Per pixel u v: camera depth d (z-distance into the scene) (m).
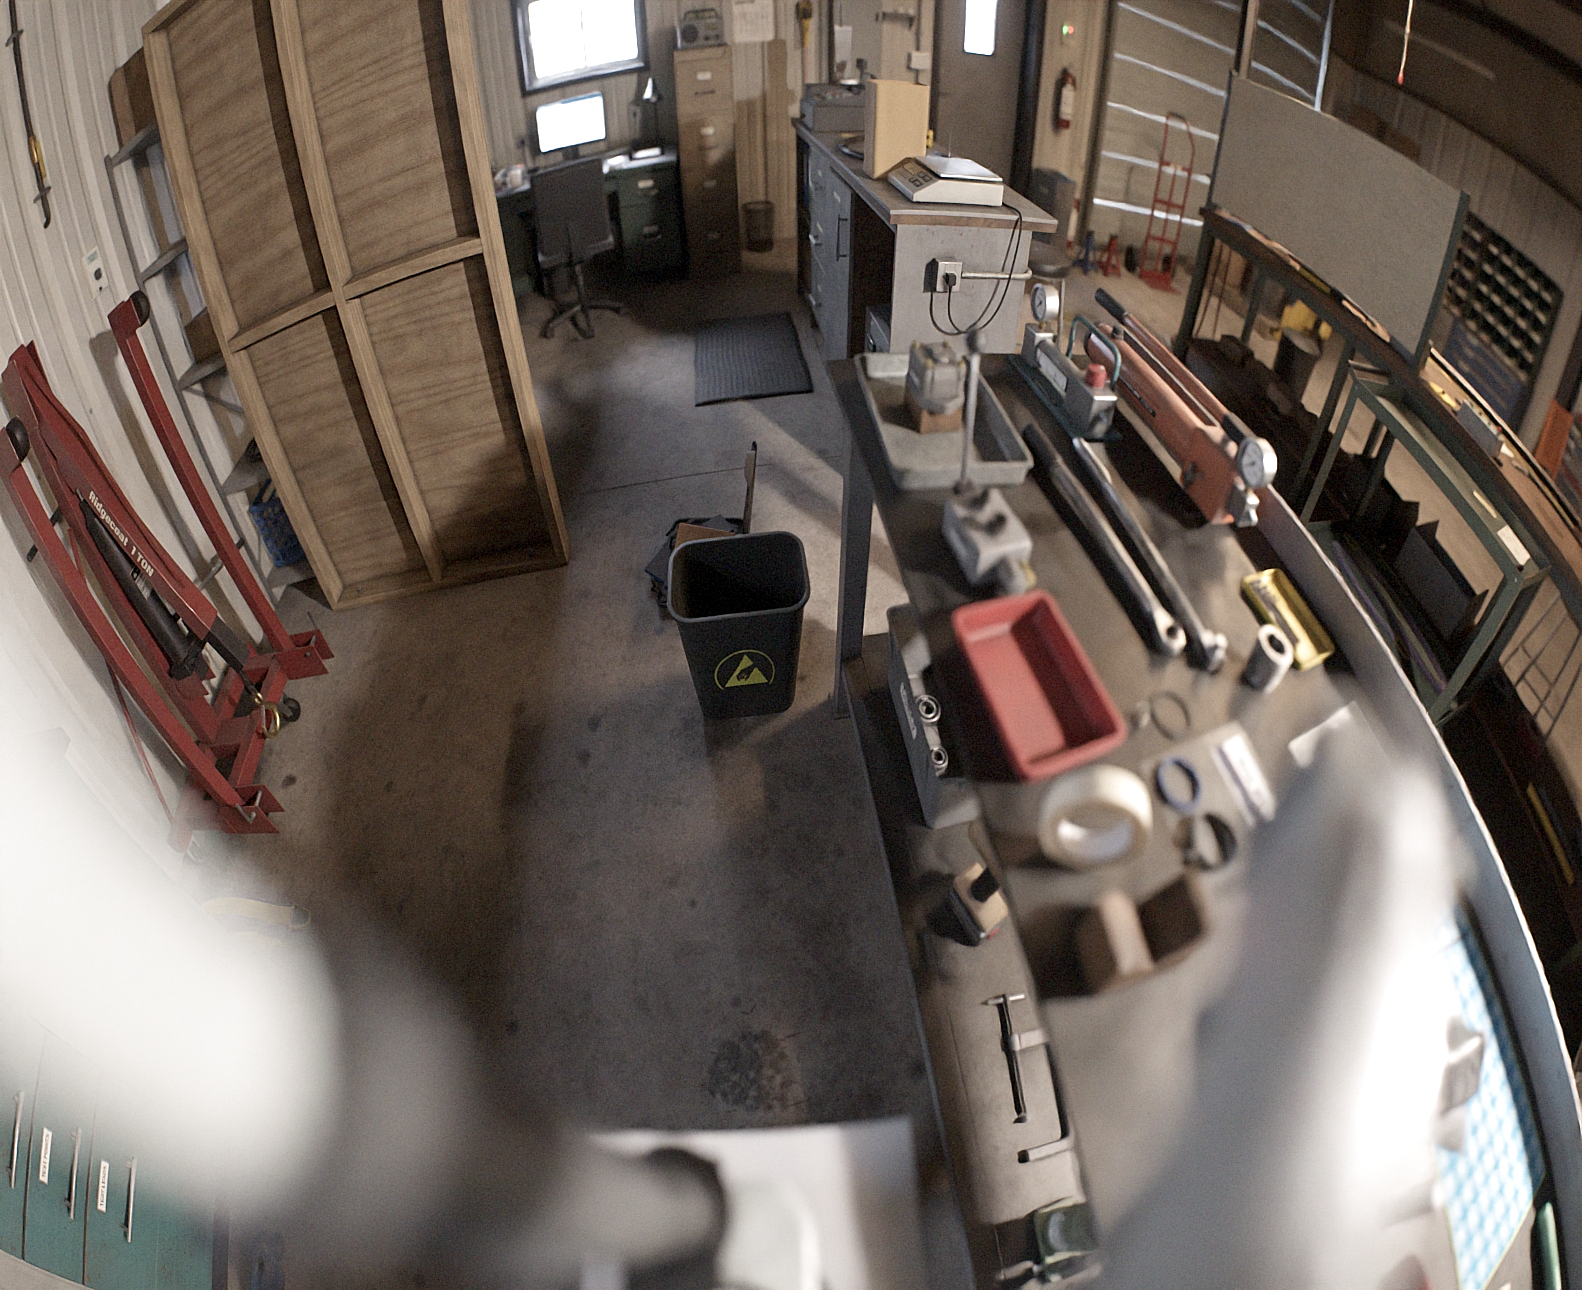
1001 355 1.256
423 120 1.266
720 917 1.430
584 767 1.686
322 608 2.118
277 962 0.066
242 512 1.913
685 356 3.206
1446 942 0.428
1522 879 1.099
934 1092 1.020
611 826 1.576
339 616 2.085
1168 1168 0.075
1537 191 1.654
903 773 1.423
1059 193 4.037
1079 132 4.128
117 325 0.876
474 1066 0.106
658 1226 0.219
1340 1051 0.055
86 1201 0.374
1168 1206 0.066
